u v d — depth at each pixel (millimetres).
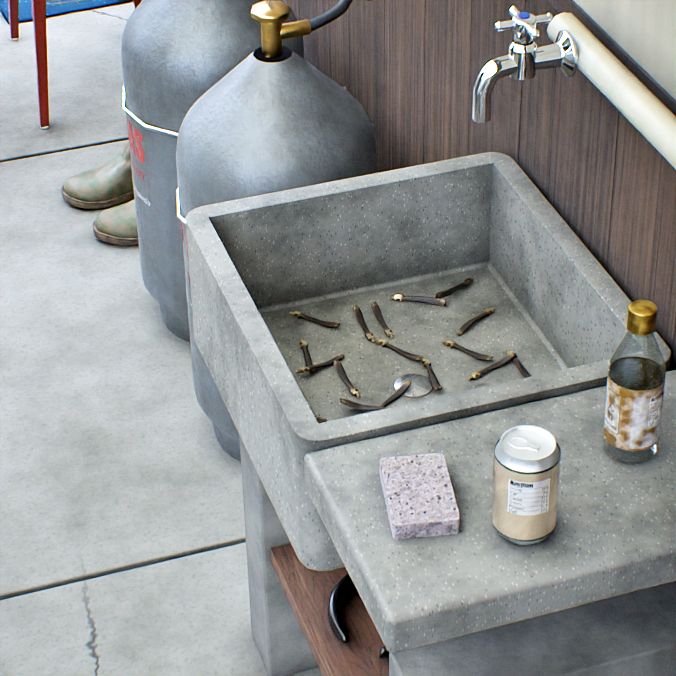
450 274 2610
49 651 2853
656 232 2181
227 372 2367
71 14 4658
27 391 3391
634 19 2128
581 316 2342
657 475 2005
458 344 2474
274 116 2838
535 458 1859
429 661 2051
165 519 3097
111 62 4441
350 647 2480
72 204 3894
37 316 3585
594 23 2228
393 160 3105
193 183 2899
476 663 2047
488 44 2579
